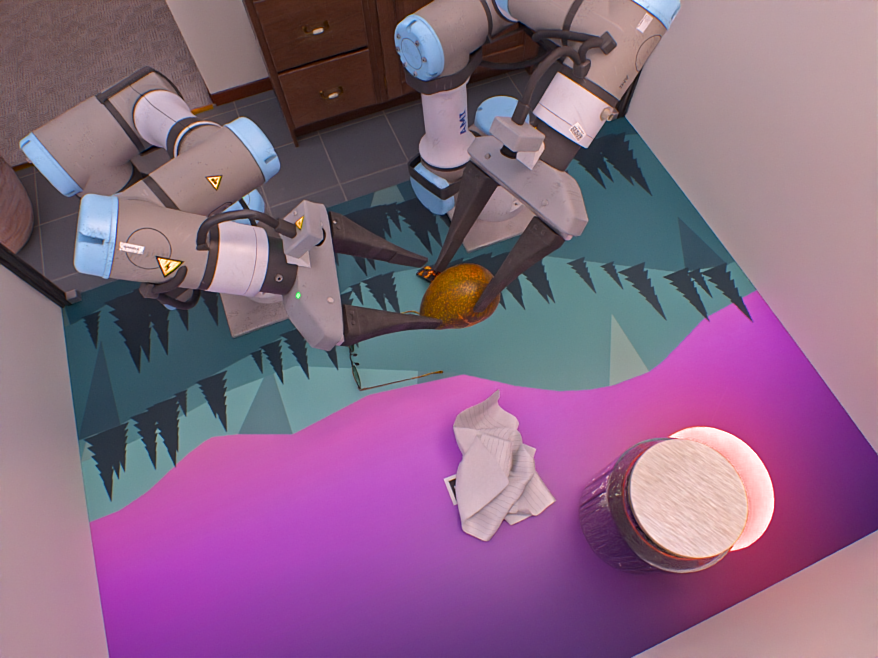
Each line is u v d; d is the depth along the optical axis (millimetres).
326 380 920
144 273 415
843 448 851
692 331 942
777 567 782
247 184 517
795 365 911
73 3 2726
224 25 2101
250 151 503
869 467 838
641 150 1114
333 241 544
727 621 701
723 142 919
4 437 715
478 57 710
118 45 2574
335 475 854
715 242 1017
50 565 709
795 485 830
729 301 965
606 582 781
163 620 772
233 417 897
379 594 781
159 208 422
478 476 795
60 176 582
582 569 789
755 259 948
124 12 2679
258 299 962
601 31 451
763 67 789
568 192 499
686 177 1041
